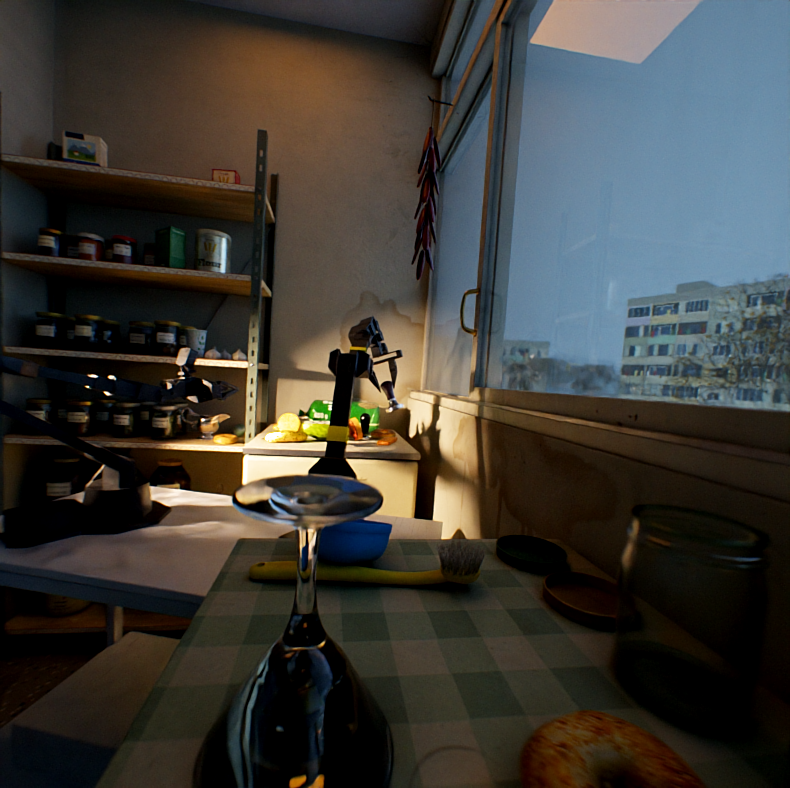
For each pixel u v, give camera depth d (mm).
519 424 755
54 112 1543
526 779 193
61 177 1360
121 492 860
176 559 731
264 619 345
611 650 331
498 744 238
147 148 1599
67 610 1473
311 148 1687
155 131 1598
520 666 306
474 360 1039
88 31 1538
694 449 388
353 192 1726
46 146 1518
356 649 314
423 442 1486
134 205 1560
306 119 1675
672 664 319
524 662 311
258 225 1681
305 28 1647
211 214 1605
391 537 902
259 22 1621
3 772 795
